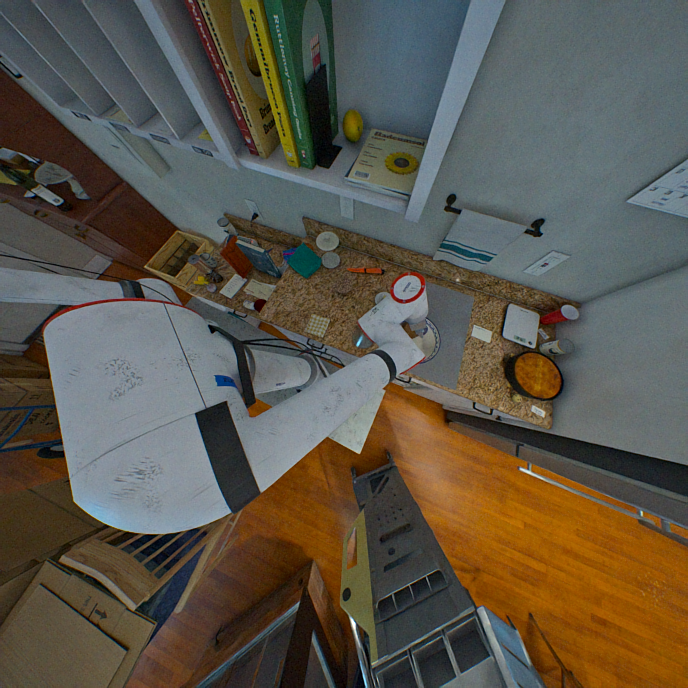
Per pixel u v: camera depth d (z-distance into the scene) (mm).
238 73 351
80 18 385
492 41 347
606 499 1417
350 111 448
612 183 452
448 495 1409
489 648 483
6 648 551
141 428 121
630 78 332
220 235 1404
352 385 247
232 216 1112
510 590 1249
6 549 598
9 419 1273
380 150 465
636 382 554
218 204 1077
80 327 137
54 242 1651
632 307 625
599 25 302
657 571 1292
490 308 886
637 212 482
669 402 485
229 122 444
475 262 727
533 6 307
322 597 1166
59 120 932
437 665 472
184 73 340
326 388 230
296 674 772
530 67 356
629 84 337
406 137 484
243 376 223
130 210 1261
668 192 427
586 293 741
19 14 391
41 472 1412
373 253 951
